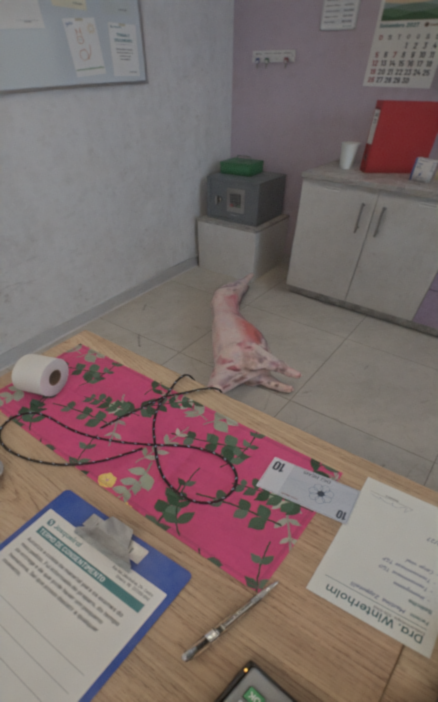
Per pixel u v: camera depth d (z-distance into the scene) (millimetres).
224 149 2238
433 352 1831
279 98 1907
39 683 358
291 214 2350
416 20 1383
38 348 1921
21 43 1152
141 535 491
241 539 483
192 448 600
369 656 373
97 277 2000
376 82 1611
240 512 514
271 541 479
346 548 468
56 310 1899
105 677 363
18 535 488
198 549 474
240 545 476
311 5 1544
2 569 452
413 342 1899
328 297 2186
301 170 2115
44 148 1420
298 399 1606
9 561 460
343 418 1515
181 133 1913
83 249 1833
